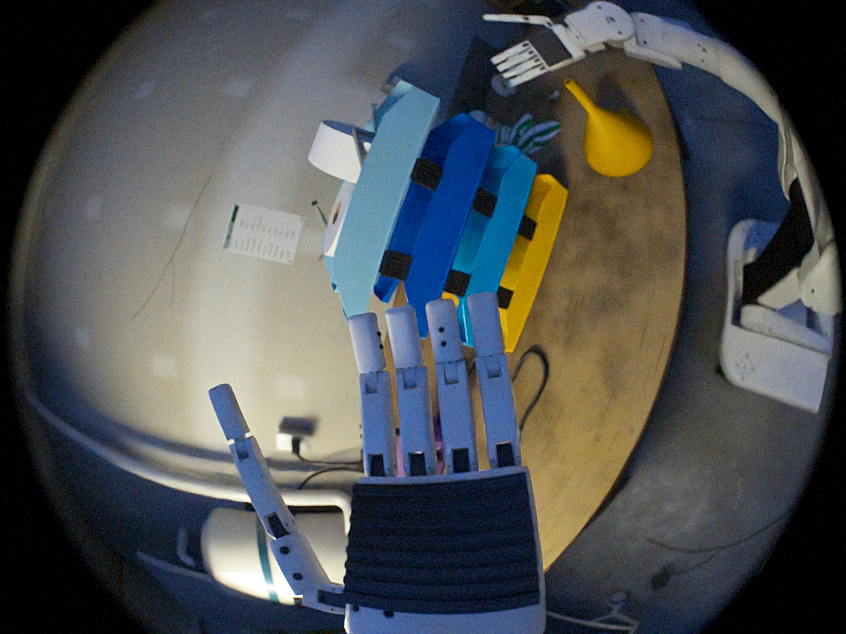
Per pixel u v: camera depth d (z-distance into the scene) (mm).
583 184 387
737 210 428
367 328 125
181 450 509
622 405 288
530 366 453
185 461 517
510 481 84
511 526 71
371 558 70
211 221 477
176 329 478
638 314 290
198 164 412
